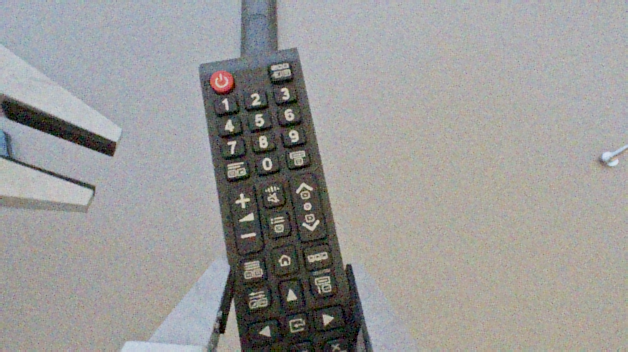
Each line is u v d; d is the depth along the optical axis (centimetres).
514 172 41.2
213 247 38.2
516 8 49.7
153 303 36.2
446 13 49.4
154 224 39.1
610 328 35.4
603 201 40.0
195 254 37.9
